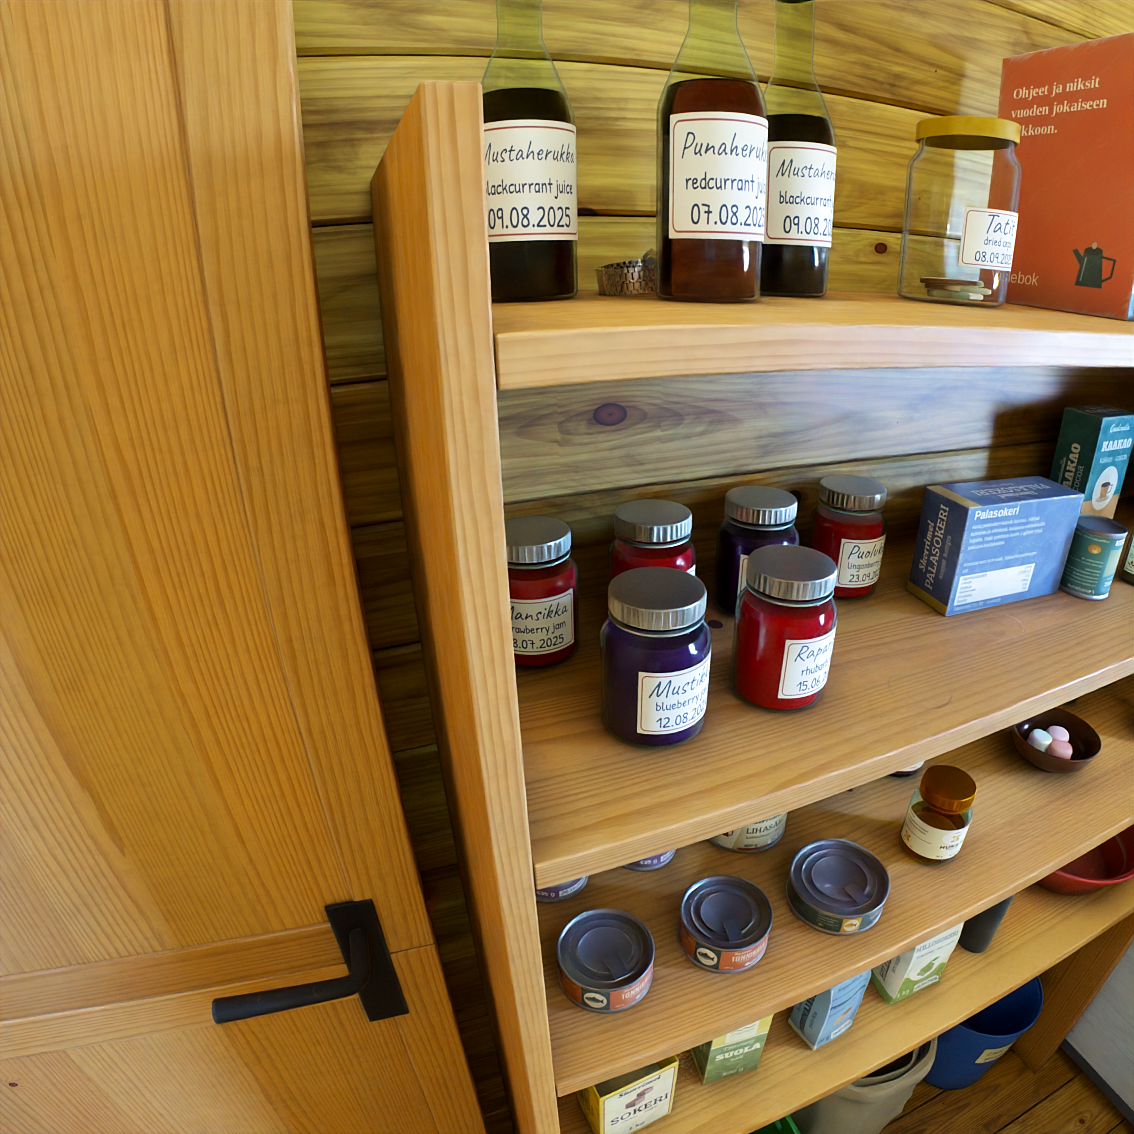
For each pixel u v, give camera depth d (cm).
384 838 52.3
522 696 53.3
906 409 72.8
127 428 34.8
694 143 35.8
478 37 44.5
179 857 47.5
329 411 38.1
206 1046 57.3
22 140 27.2
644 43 48.3
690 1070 78.6
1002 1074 127.5
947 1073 122.3
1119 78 45.6
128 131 28.8
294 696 44.8
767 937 61.2
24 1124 55.0
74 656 38.9
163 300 32.8
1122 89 45.6
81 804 43.1
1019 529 61.1
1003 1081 126.1
